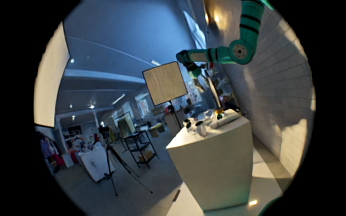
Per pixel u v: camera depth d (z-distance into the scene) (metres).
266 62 0.454
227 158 0.354
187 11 1.571
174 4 1.750
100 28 1.511
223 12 0.551
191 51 0.396
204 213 0.389
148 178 1.296
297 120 0.219
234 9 0.374
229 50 0.257
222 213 0.312
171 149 0.447
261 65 0.550
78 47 1.495
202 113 6.634
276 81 0.413
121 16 1.547
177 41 4.161
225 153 0.356
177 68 1.460
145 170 1.623
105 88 5.553
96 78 3.481
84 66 2.507
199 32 2.929
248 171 0.308
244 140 0.321
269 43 0.299
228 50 0.265
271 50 0.320
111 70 4.135
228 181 0.352
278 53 0.263
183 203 0.603
